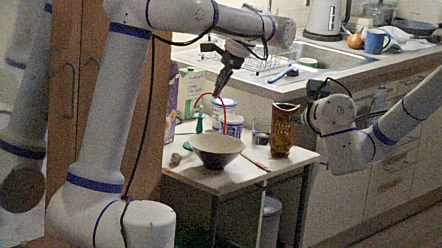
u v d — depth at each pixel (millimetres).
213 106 3300
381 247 4110
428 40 4128
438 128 4250
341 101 2565
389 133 2580
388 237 4214
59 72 2472
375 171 3949
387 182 4055
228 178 2882
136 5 2332
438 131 4259
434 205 4600
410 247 4123
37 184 2530
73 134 2576
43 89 2445
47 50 2415
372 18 4191
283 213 3744
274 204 3601
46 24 2387
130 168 2784
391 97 3858
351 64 3660
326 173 3671
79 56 2506
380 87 3757
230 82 3413
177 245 3522
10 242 2523
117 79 2360
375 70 3638
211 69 3499
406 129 2552
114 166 2396
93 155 2381
